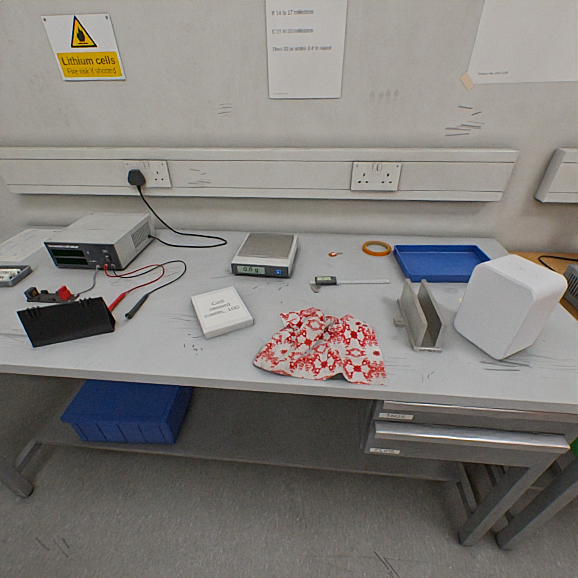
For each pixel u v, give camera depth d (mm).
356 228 1161
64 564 1100
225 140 1029
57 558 1114
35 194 1208
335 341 691
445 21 811
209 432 1302
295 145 1017
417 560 1094
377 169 980
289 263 908
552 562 1084
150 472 1349
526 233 1110
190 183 1074
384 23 825
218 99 963
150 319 781
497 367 639
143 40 896
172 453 1235
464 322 698
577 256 1104
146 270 974
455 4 791
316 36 851
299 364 632
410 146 986
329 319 701
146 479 1326
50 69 960
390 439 743
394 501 1244
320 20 831
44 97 1007
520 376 620
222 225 1207
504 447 673
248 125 997
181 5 844
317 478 1318
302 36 854
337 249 1068
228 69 916
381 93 914
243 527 1181
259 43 874
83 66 944
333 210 1130
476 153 936
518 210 1067
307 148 1003
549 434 674
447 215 1101
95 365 661
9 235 1203
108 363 665
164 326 758
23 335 740
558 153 941
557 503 880
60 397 1669
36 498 1273
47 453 1423
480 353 671
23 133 1079
